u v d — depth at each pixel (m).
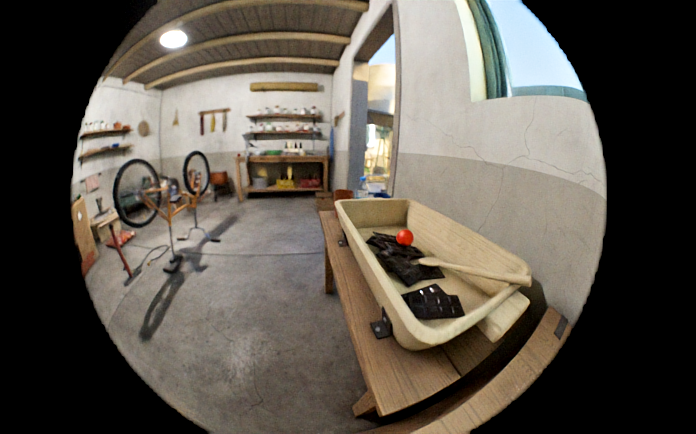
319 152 3.296
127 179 1.551
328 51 2.015
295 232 1.772
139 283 0.628
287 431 0.201
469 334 0.216
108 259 0.589
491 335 0.126
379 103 2.124
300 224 1.974
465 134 0.464
